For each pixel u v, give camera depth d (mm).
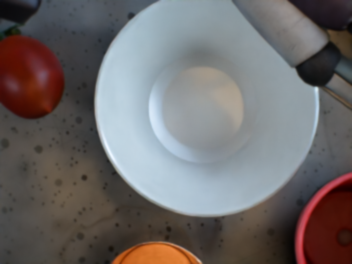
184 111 630
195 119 630
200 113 630
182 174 604
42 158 634
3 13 307
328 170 640
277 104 606
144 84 614
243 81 629
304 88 579
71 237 632
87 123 636
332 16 336
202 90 631
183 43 614
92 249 632
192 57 628
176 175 600
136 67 599
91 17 640
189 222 635
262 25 346
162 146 621
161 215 635
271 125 609
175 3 575
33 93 571
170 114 629
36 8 305
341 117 642
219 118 630
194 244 634
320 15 337
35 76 570
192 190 588
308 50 345
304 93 580
